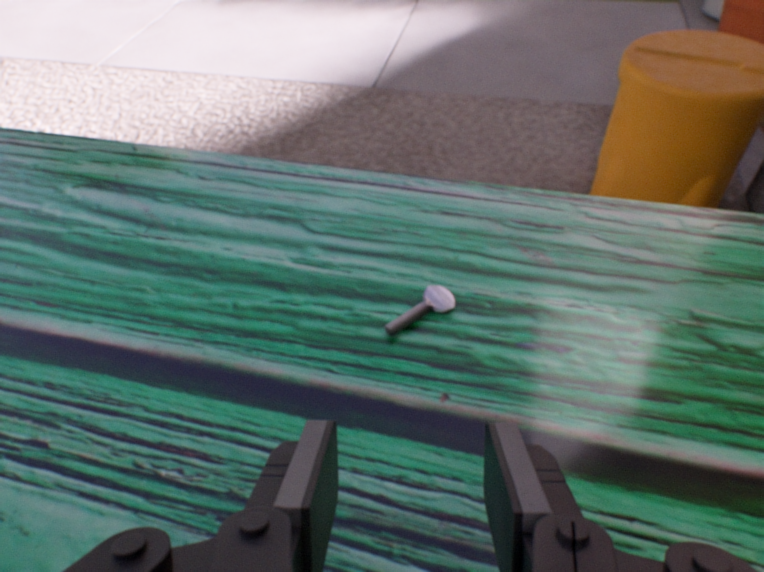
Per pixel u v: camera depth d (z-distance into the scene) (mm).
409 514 197
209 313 267
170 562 89
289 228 309
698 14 2472
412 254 290
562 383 232
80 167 359
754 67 1250
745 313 254
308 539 101
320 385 236
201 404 232
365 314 262
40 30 2643
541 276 275
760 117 1283
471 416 222
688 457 207
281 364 244
